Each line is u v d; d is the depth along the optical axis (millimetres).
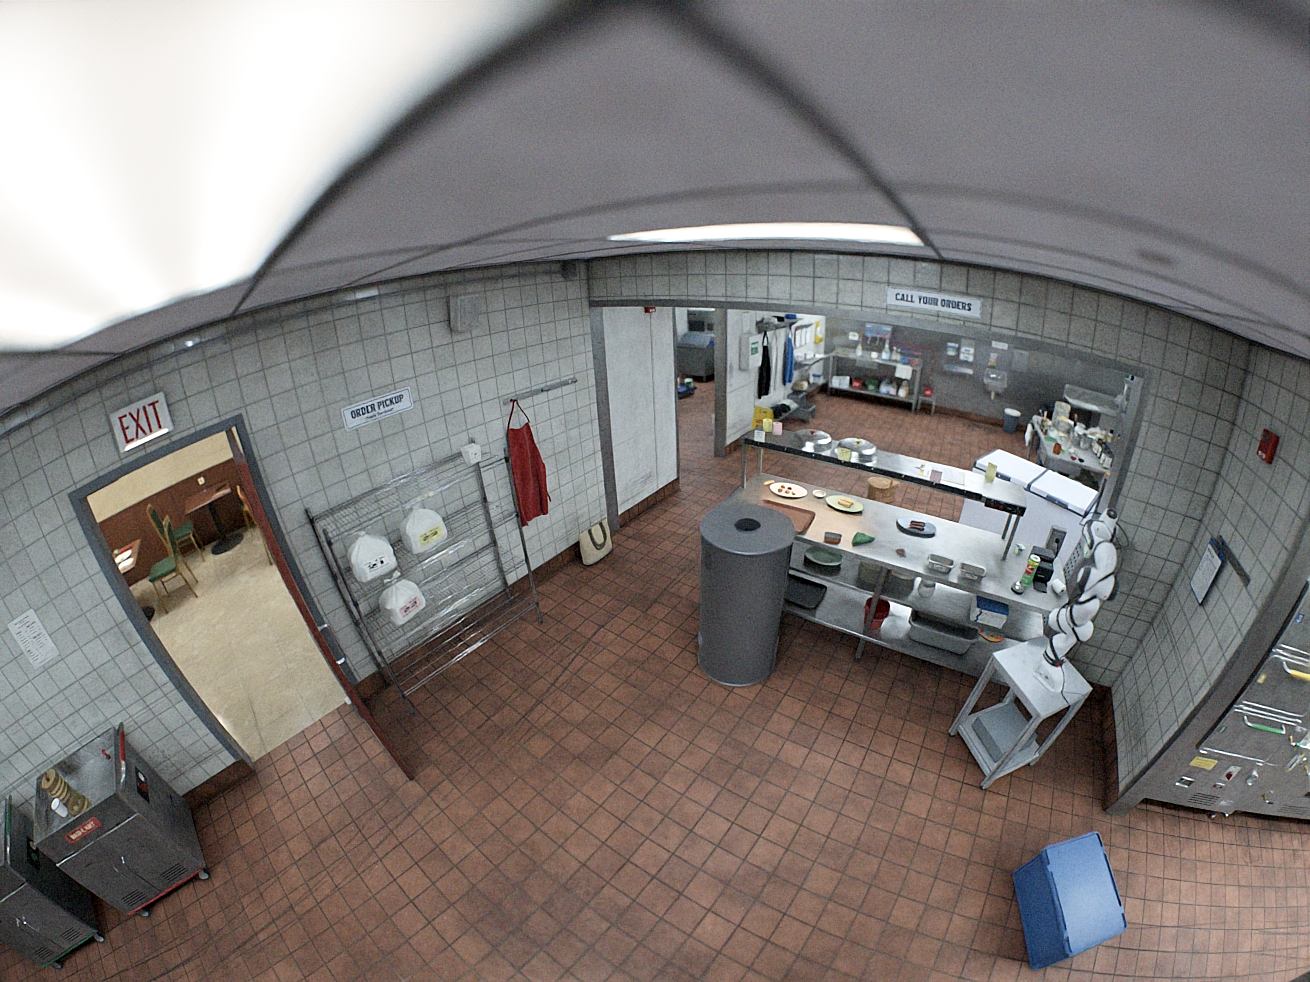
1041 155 268
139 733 1302
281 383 1916
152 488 3710
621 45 199
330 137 257
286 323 1848
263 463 1925
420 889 1568
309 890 1387
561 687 2890
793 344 7497
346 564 2465
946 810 1820
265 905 1206
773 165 520
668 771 2306
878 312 2361
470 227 939
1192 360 1259
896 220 915
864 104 272
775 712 2629
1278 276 185
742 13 161
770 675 2908
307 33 113
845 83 238
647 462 4849
